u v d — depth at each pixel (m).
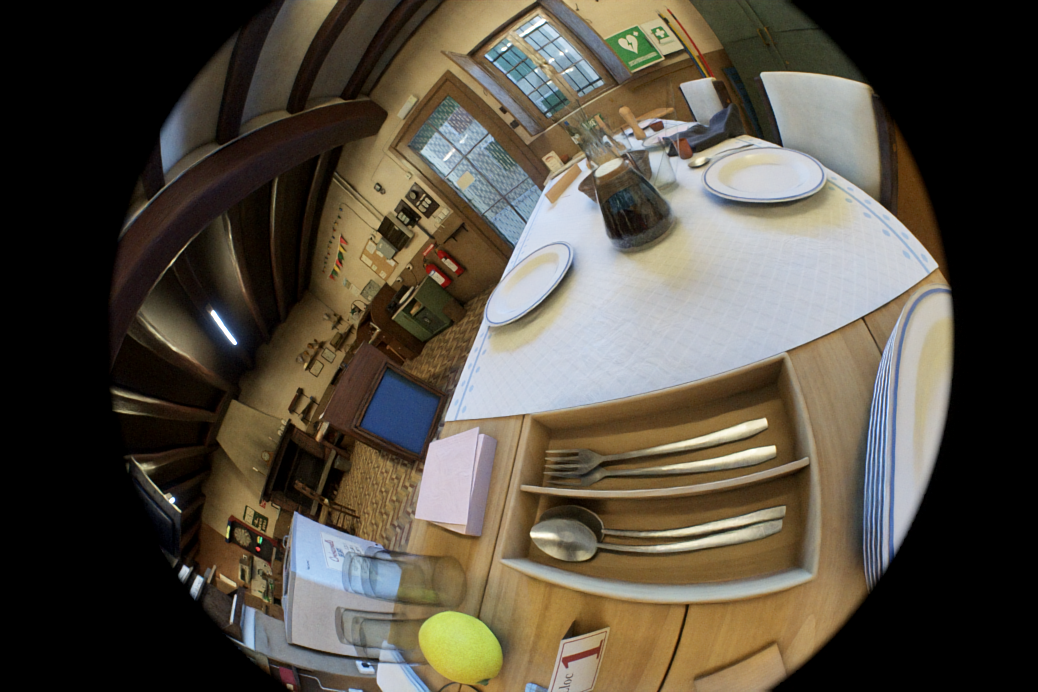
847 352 0.075
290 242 2.334
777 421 0.107
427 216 2.486
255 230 1.344
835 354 0.085
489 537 0.210
